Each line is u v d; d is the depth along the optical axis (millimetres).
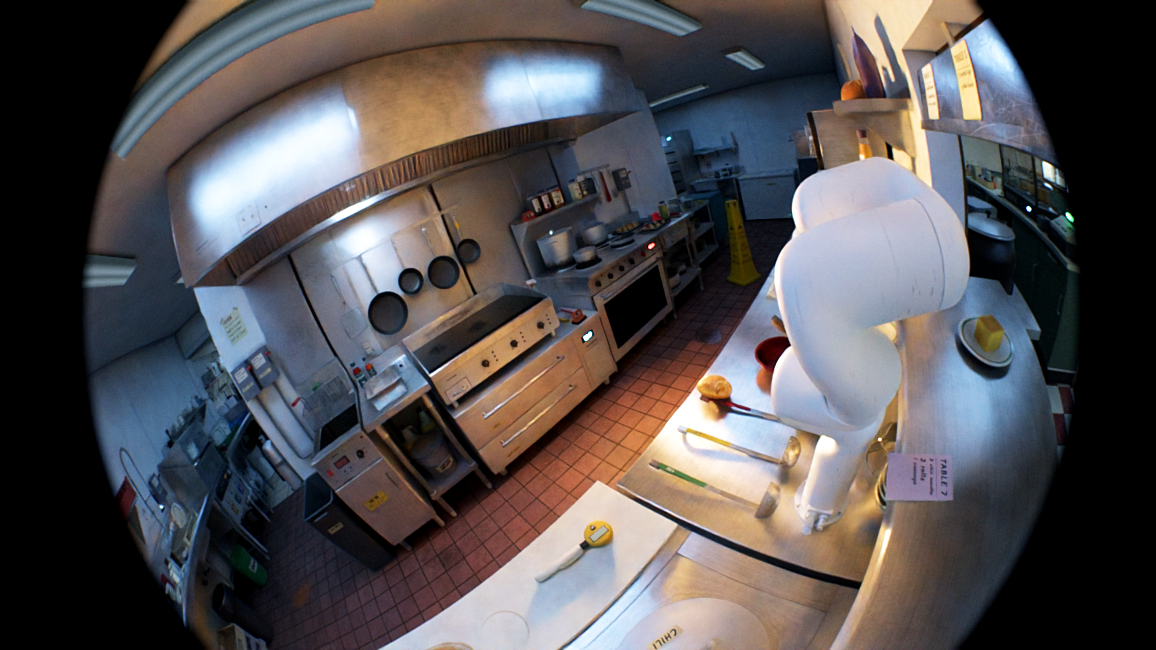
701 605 345
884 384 162
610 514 608
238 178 657
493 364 1858
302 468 1551
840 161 1005
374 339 1990
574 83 1790
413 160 1890
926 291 115
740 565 405
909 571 105
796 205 254
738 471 598
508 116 1526
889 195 173
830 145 1003
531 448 2178
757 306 1162
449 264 2313
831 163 1046
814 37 1738
